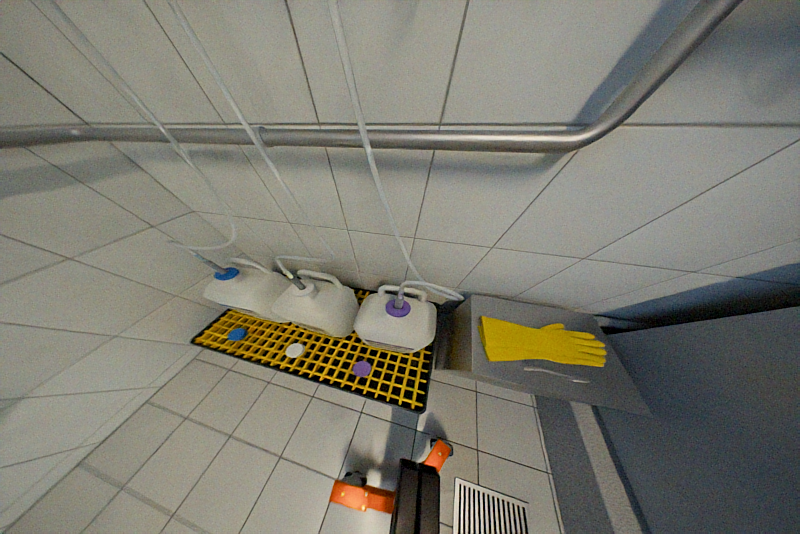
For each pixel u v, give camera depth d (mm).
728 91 168
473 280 556
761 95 166
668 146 209
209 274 691
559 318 475
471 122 231
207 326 689
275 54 218
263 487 479
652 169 230
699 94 174
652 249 326
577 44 165
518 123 222
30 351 394
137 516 447
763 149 194
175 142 253
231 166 387
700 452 311
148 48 242
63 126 356
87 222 412
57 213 376
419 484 345
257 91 256
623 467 394
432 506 322
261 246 700
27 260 362
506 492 467
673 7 142
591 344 412
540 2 152
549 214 314
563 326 443
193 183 465
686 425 333
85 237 416
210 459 518
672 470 333
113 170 424
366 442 541
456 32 175
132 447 539
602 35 159
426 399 507
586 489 408
